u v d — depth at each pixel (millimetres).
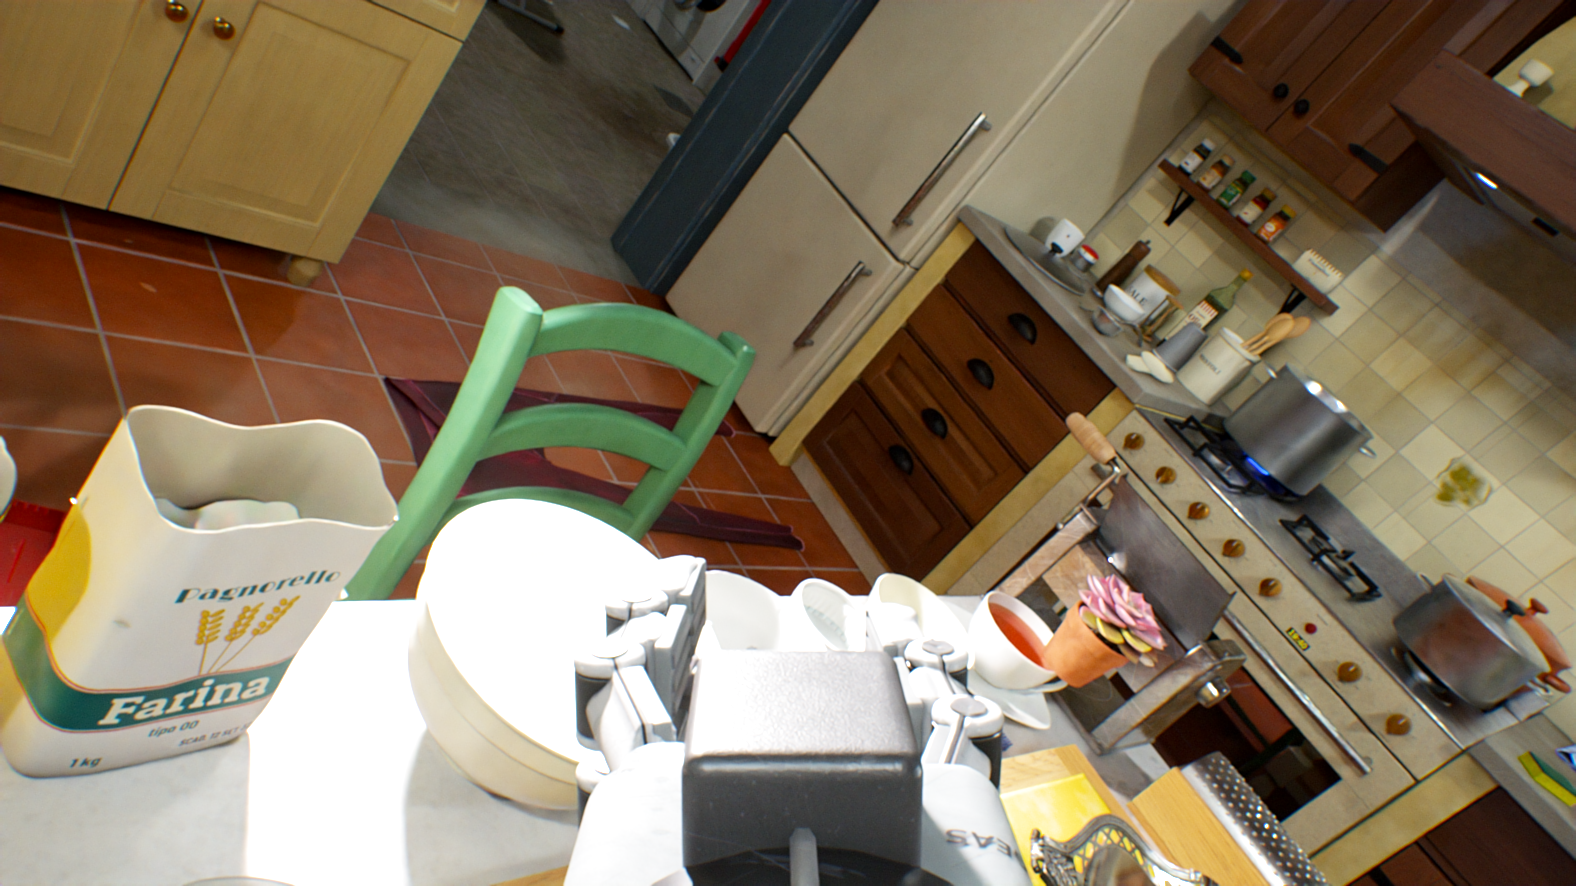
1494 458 2647
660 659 240
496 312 1120
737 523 2824
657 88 5377
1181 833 1106
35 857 504
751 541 2807
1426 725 2151
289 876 562
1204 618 1128
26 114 1920
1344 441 2630
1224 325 3066
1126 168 3175
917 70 2971
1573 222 2099
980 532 2796
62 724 505
